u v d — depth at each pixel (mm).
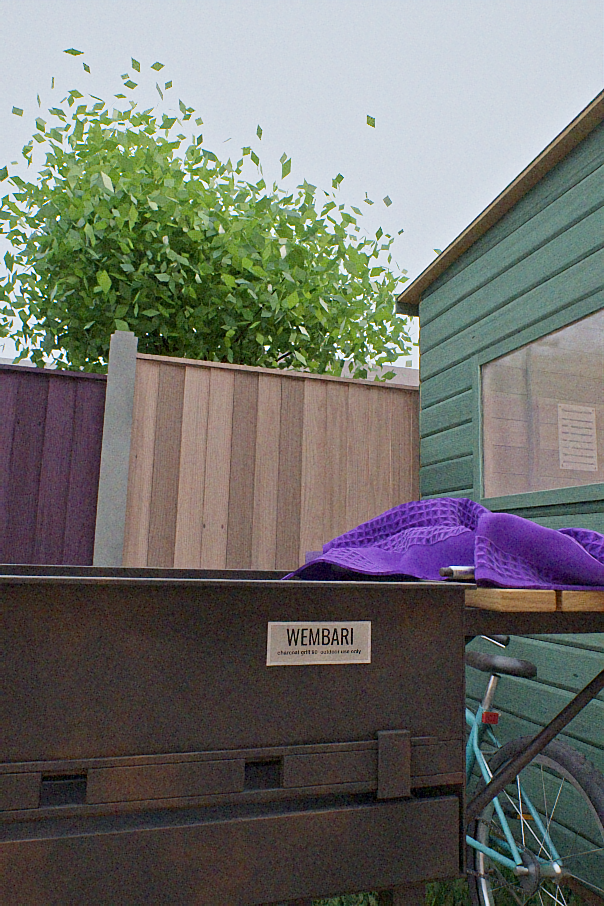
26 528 2299
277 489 2617
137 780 382
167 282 4178
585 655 1688
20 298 4849
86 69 4603
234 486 2555
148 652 399
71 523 2345
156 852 381
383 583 438
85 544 2355
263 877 398
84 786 580
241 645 417
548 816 1777
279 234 4251
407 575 545
